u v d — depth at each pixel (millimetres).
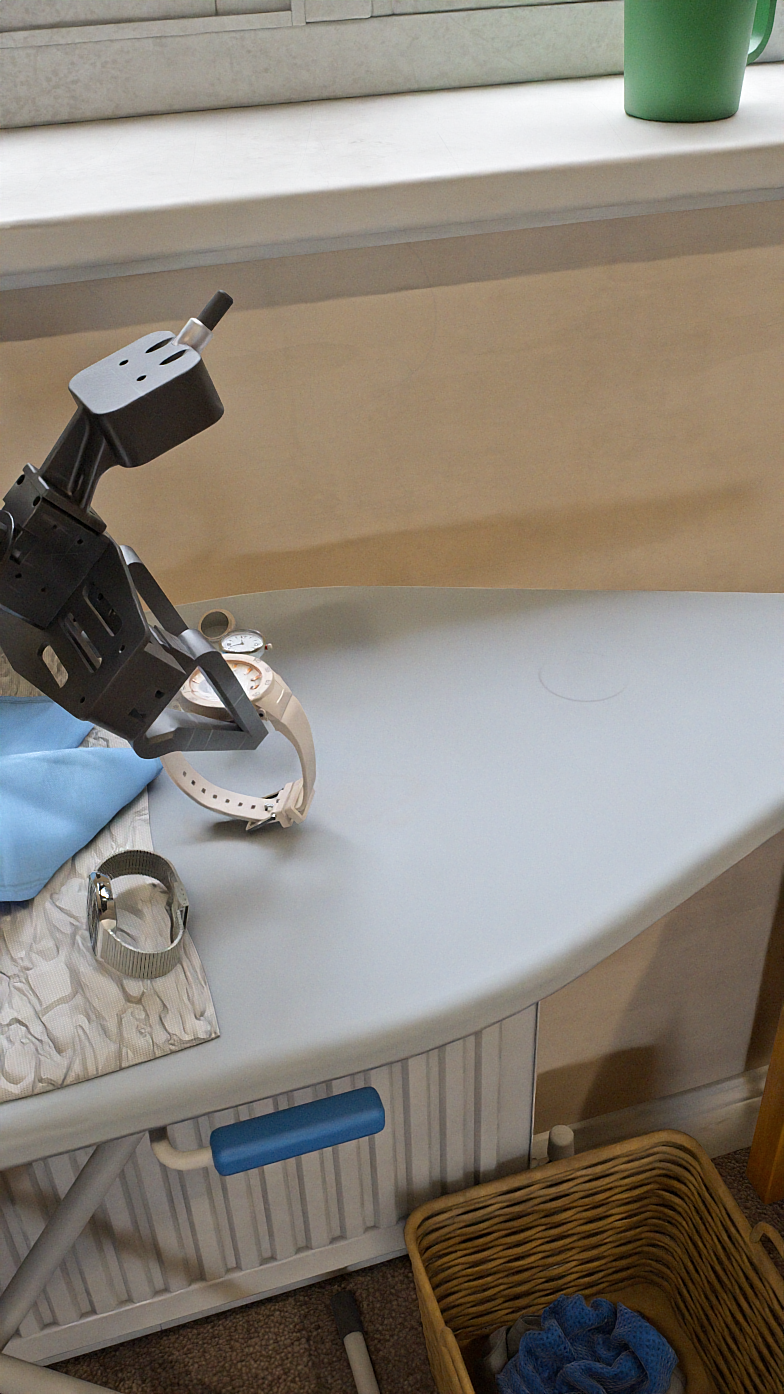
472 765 650
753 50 848
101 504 804
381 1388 1241
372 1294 1322
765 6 841
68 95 866
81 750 612
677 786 630
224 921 562
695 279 845
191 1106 494
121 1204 1038
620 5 946
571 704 692
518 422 863
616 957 1217
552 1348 1134
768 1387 1115
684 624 757
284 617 778
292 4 875
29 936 556
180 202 679
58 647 484
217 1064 498
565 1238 1237
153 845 606
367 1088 539
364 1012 516
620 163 739
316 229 705
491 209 730
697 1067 1365
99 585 484
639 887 572
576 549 937
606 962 1217
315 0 881
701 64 787
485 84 949
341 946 547
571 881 576
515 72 949
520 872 582
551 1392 1118
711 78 793
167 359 476
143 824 617
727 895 1217
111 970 538
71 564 488
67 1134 482
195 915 566
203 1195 1065
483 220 737
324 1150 1091
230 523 839
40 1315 1096
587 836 602
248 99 903
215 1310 1307
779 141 764
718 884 1204
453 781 639
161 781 647
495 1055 1081
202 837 610
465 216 728
